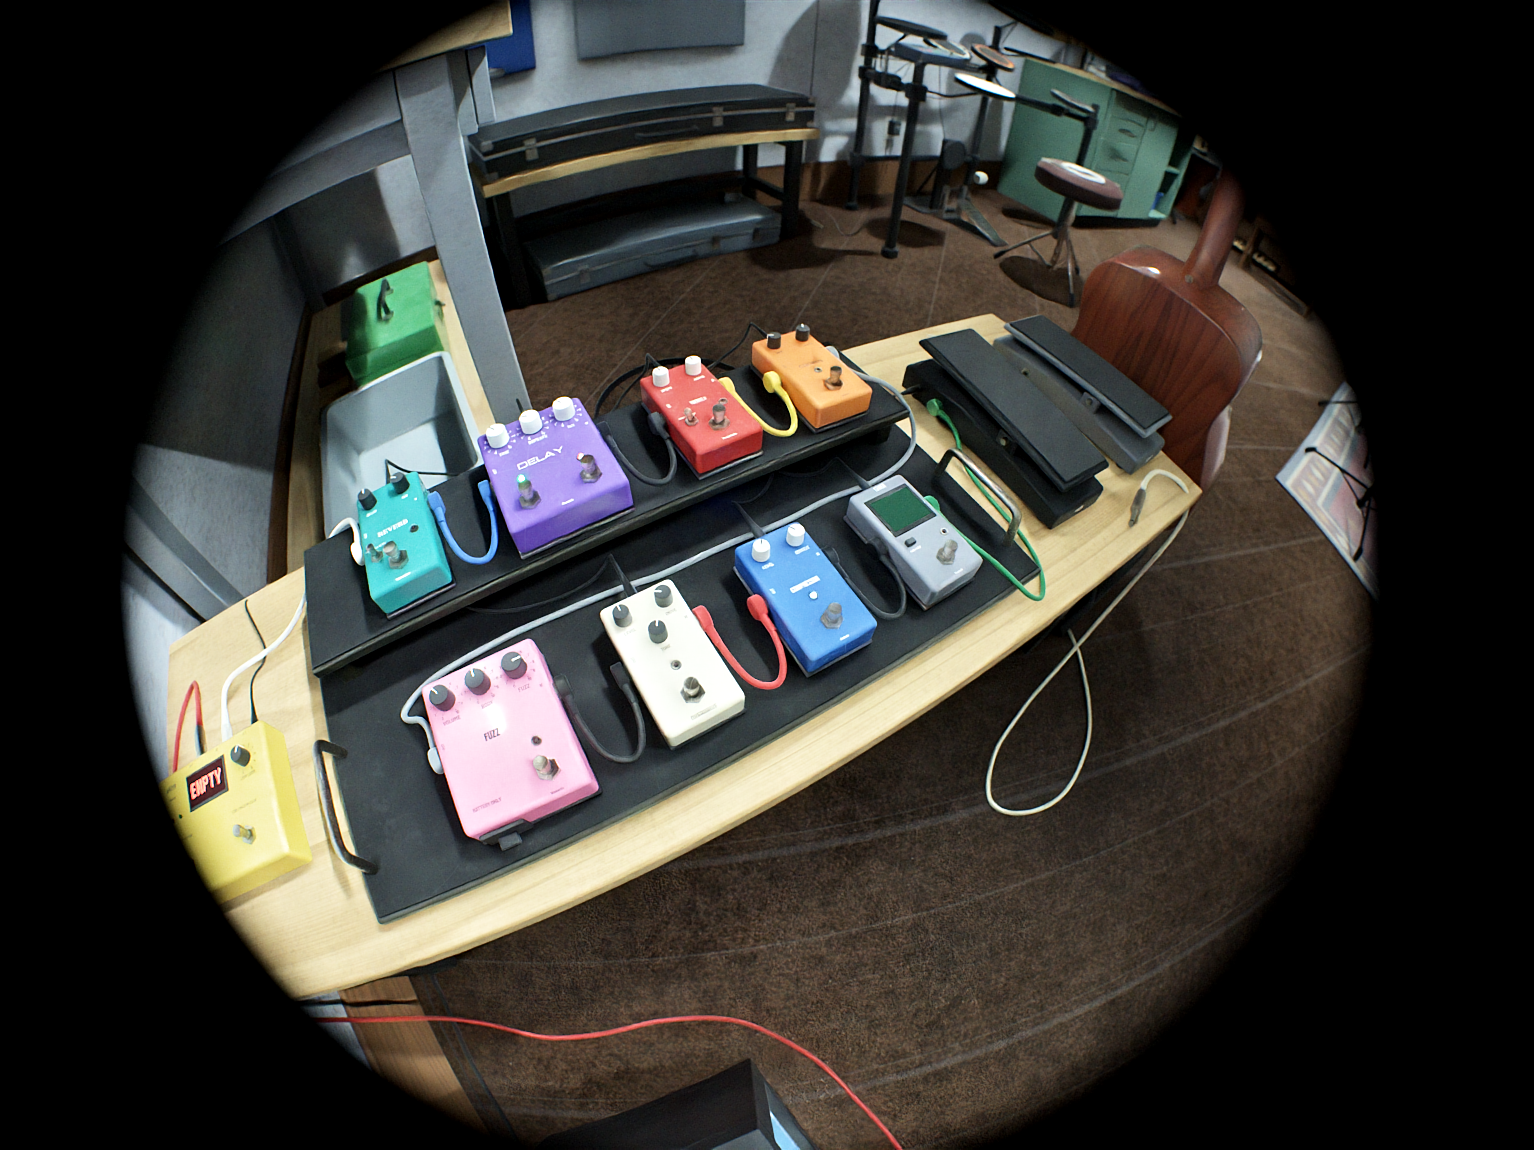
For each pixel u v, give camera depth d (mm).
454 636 426
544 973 640
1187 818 757
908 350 700
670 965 661
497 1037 573
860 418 497
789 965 666
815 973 659
